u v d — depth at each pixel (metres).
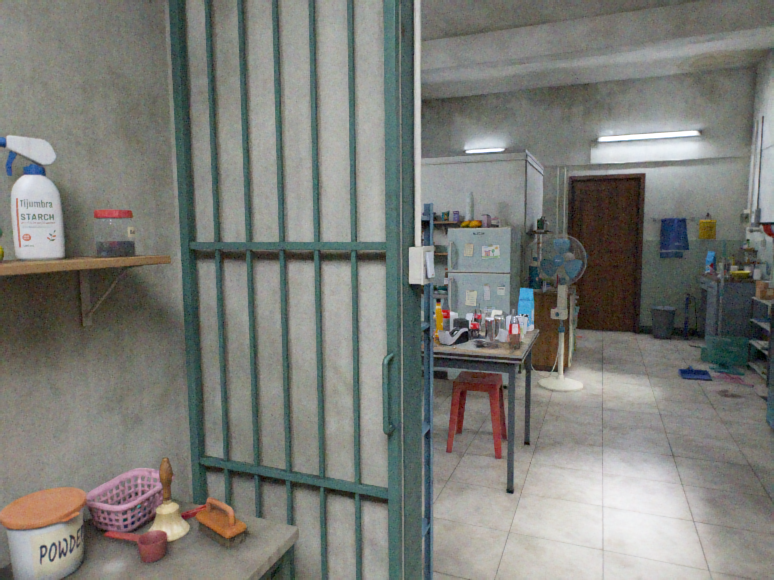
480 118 7.660
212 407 1.420
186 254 1.342
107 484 1.174
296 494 1.349
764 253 5.842
